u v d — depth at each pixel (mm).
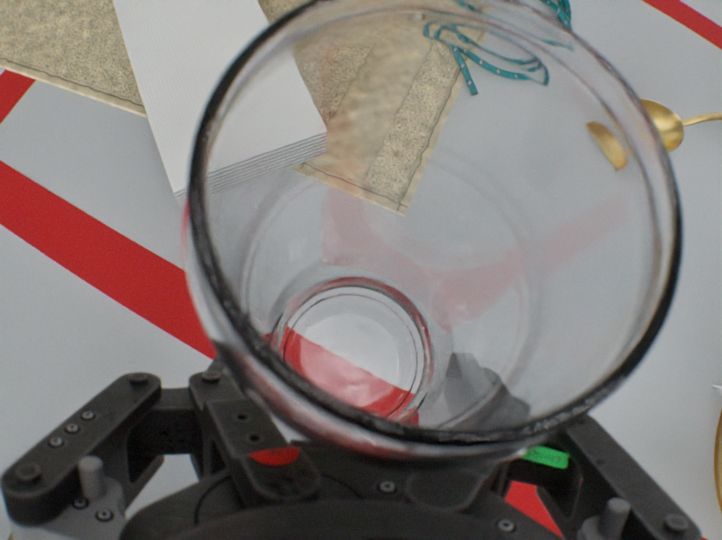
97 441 105
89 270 331
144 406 126
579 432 130
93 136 362
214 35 355
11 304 320
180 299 331
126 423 117
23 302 321
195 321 327
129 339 320
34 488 85
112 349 318
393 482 106
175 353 320
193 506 91
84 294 326
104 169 354
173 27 356
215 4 365
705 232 378
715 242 376
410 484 92
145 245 340
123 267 334
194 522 87
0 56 375
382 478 107
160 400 136
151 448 134
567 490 136
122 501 100
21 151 354
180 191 319
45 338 315
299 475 91
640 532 93
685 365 343
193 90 340
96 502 96
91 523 90
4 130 359
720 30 457
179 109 334
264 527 55
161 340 322
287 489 87
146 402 127
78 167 353
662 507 98
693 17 457
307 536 52
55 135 360
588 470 117
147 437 133
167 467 299
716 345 350
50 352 313
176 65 345
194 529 59
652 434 327
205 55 349
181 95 338
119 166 356
